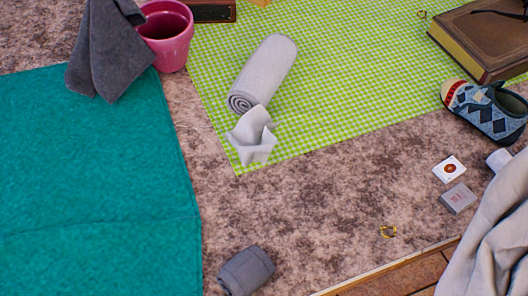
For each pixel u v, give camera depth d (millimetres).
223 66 1284
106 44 1108
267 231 1030
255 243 1014
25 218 1018
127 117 1174
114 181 1076
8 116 1161
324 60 1312
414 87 1271
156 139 1142
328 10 1424
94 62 1130
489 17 1348
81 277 954
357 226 1045
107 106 1190
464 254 826
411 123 1207
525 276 717
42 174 1078
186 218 1016
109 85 1161
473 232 788
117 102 1199
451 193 1083
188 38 1186
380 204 1077
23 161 1095
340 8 1431
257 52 1209
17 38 1311
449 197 1078
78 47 1135
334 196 1084
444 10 1446
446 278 894
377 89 1262
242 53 1313
